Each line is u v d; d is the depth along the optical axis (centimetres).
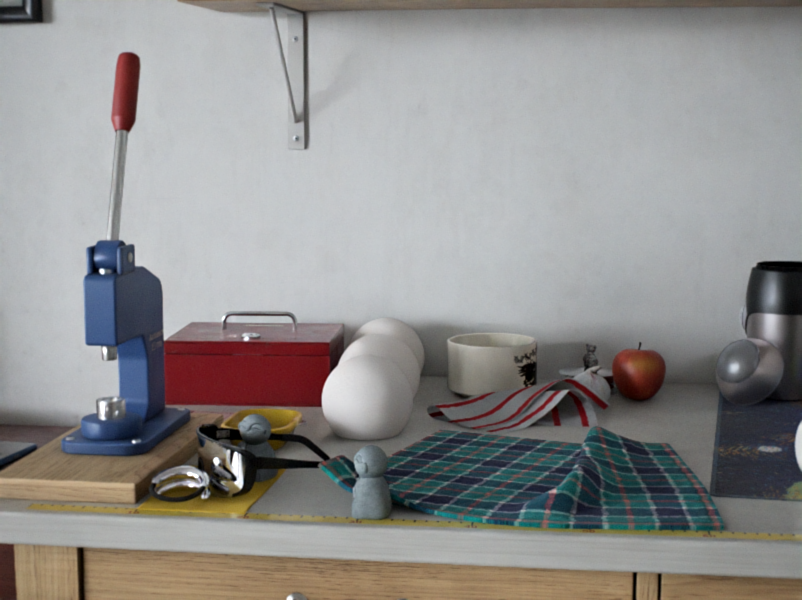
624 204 184.8
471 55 185.2
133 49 191.7
